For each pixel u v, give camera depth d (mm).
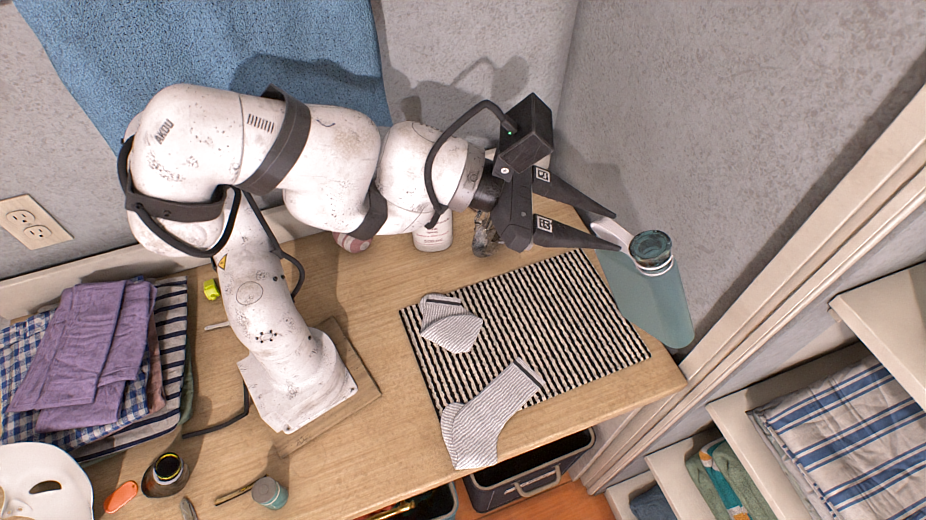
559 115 1041
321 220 496
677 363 889
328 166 455
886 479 720
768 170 584
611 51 806
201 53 602
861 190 468
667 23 669
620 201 913
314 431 788
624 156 858
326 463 769
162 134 381
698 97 655
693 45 637
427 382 837
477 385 832
